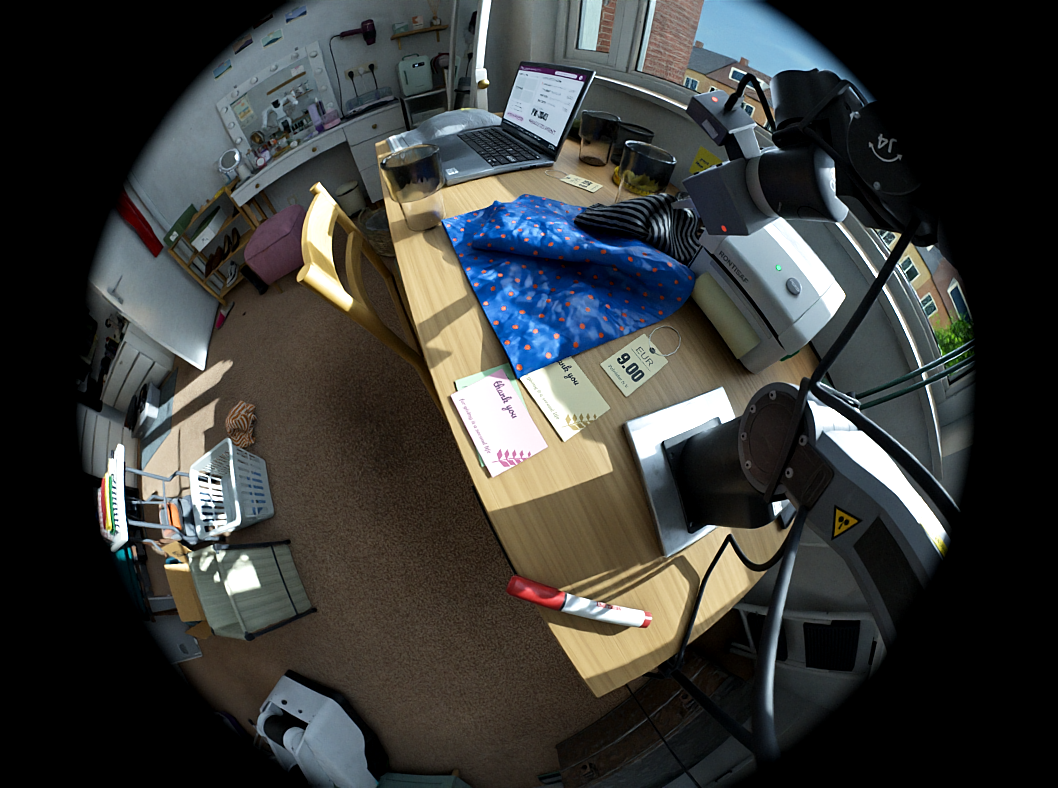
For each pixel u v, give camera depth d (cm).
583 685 60.4
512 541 20.6
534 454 23.4
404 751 35.0
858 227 16.1
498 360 26.5
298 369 105.8
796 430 8.5
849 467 5.3
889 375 15.9
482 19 28.0
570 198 37.6
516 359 25.1
